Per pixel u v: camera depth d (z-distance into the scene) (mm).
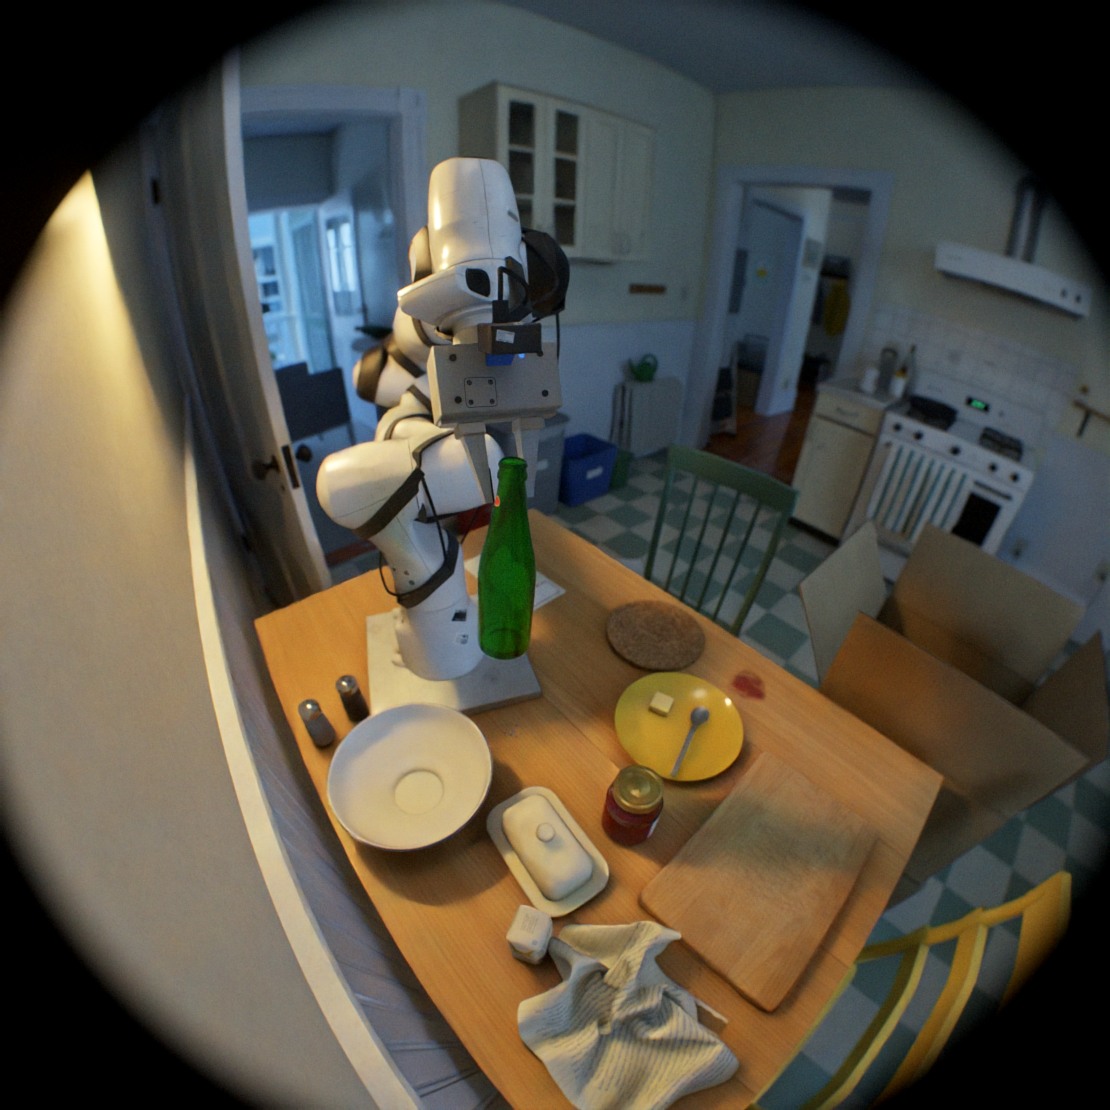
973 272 1469
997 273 1385
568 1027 365
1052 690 690
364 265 3206
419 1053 284
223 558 992
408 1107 161
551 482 2598
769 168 2250
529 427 415
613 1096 300
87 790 118
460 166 333
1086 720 510
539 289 465
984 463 1636
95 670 168
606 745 674
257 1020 131
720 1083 305
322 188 3162
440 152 1587
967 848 622
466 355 373
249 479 1367
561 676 784
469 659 757
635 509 2820
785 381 4642
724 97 2187
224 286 884
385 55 1196
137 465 402
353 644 825
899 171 1730
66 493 193
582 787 617
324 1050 163
